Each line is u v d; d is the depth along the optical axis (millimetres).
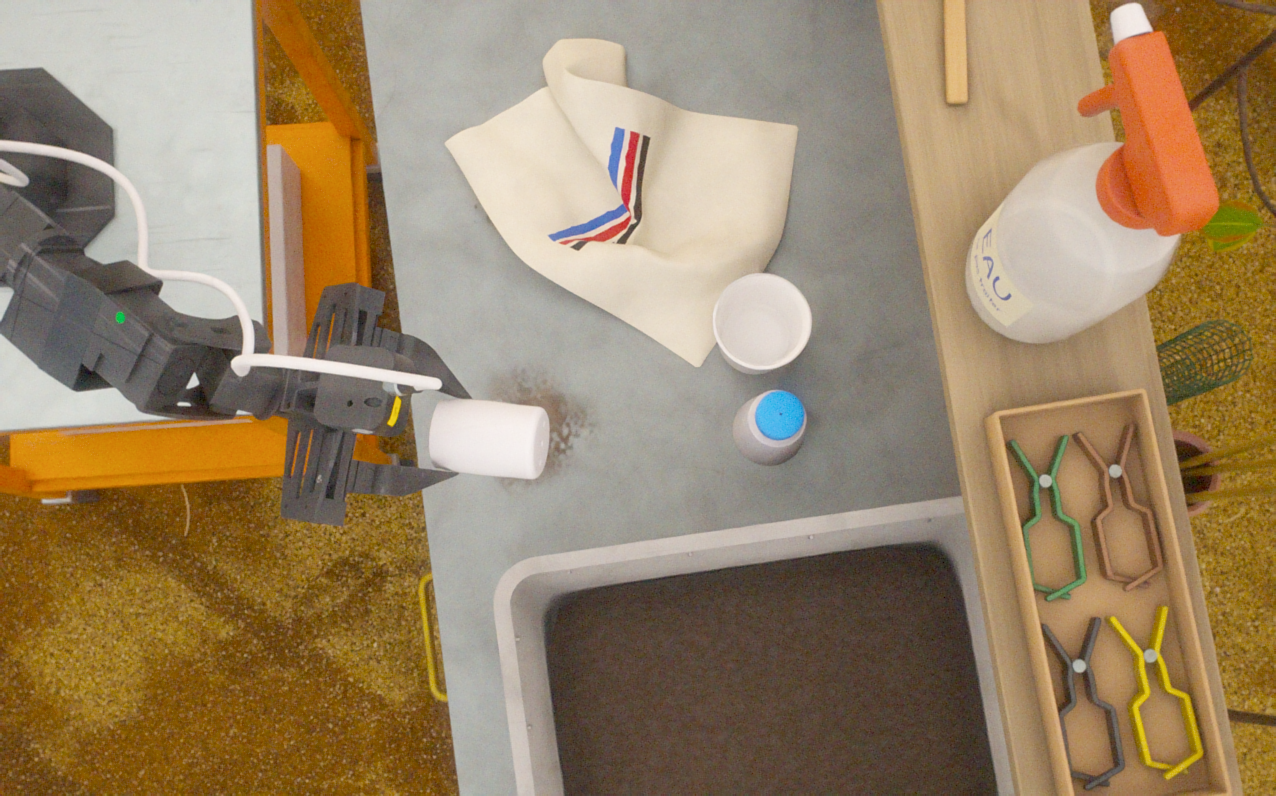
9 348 1300
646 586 1170
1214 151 2085
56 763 1984
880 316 1244
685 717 1152
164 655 2002
